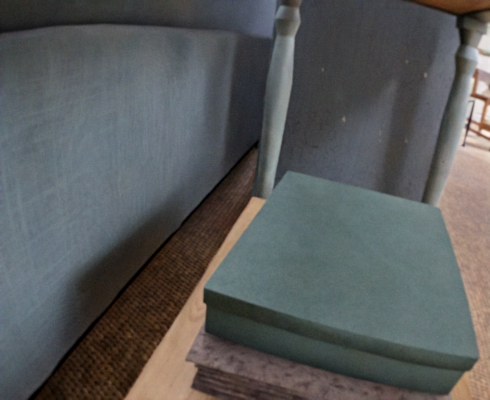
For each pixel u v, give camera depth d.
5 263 0.255
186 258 0.816
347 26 0.652
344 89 0.704
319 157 0.775
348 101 0.711
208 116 0.681
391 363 0.258
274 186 0.829
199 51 0.572
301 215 0.419
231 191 1.172
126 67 0.380
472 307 0.735
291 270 0.320
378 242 0.381
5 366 0.256
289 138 0.776
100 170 0.379
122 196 0.438
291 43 0.595
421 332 0.257
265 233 0.373
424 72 0.645
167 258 0.806
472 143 2.489
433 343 0.245
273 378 0.277
